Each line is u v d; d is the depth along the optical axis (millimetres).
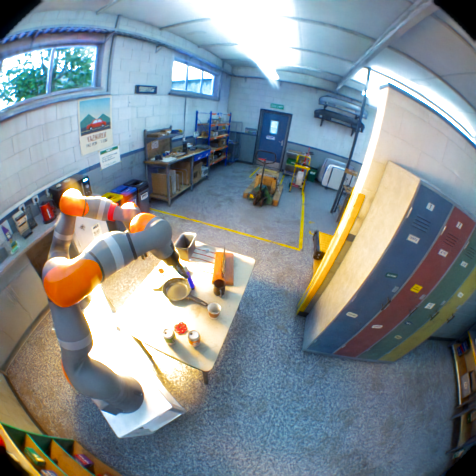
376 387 1285
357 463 620
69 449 402
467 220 532
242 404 1248
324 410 1179
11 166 919
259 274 2518
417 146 790
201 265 1505
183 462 741
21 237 1156
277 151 6367
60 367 1067
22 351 939
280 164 6586
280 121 5698
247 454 866
